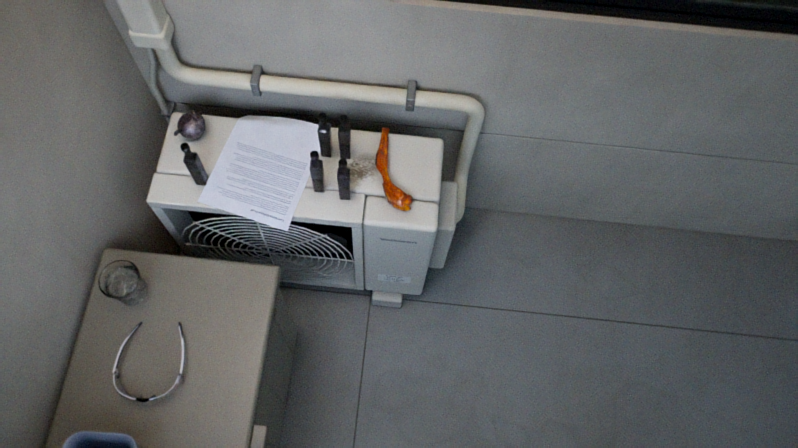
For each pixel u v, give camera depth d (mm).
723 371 1909
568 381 1885
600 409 1856
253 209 1464
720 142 1612
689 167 1736
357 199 1481
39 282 1226
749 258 2054
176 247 1971
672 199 1909
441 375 1882
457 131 1688
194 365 1348
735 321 1971
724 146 1627
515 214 2094
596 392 1875
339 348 1906
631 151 1692
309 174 1503
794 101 1436
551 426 1833
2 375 1138
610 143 1667
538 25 1297
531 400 1861
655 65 1373
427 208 1477
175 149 1521
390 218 1465
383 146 1522
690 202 1915
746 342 1945
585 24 1282
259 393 1341
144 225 1705
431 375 1881
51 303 1277
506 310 1966
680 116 1530
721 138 1596
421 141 1547
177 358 1353
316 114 1679
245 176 1497
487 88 1505
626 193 1904
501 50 1378
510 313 1962
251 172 1501
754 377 1904
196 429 1298
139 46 1381
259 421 1439
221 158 1514
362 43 1402
